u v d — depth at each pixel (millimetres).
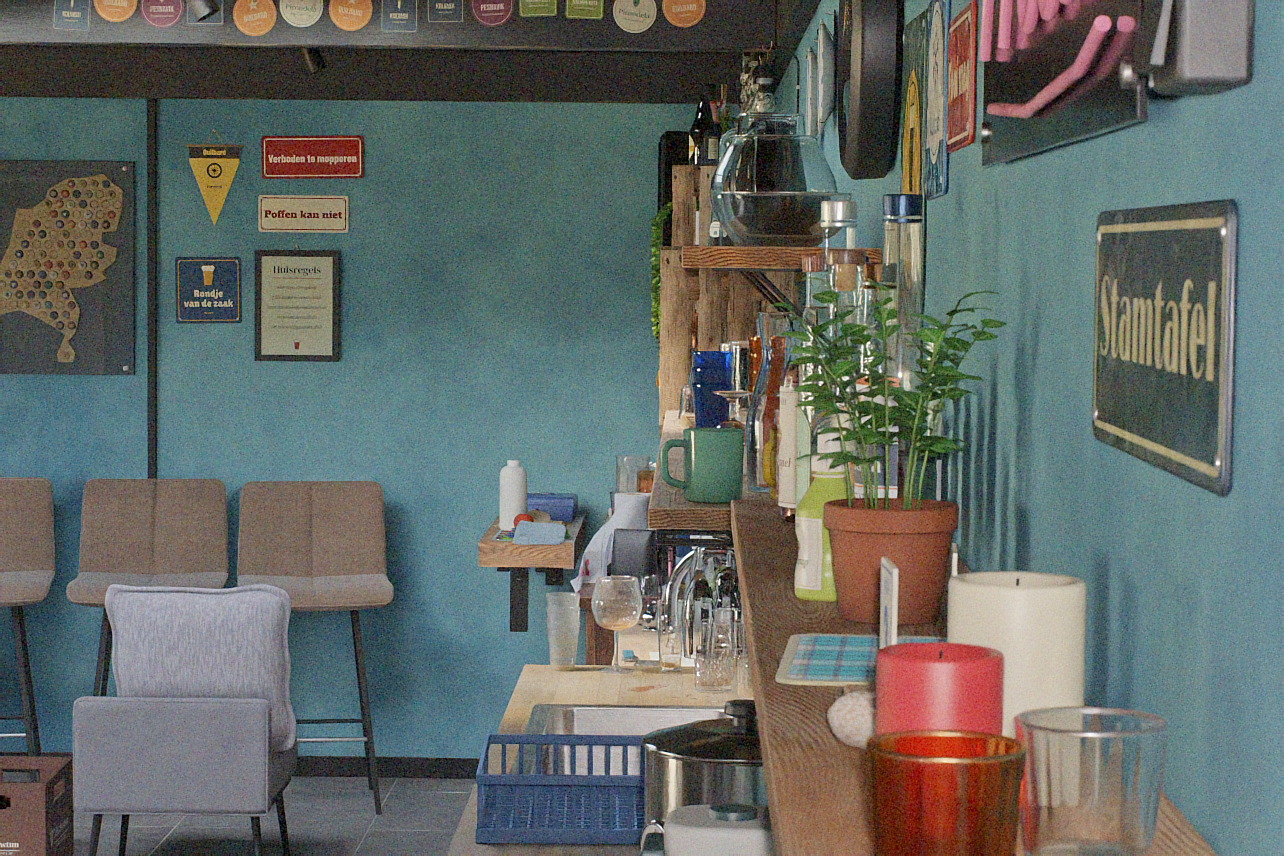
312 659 9231
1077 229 1727
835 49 4779
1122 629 1528
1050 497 1842
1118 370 1517
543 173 9107
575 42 6662
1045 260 1883
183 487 8990
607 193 9107
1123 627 1525
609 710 5306
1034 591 1323
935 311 2736
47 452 9201
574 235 9119
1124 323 1497
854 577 1990
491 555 8311
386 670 9228
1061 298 1799
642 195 9105
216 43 6679
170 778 7371
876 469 1989
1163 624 1396
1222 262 1222
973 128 2357
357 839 8268
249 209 9134
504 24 6662
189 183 9132
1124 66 1391
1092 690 1639
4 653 9250
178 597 7380
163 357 9172
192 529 8976
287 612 7413
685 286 5883
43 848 7568
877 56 3195
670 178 8611
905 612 1984
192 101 9113
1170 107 1394
